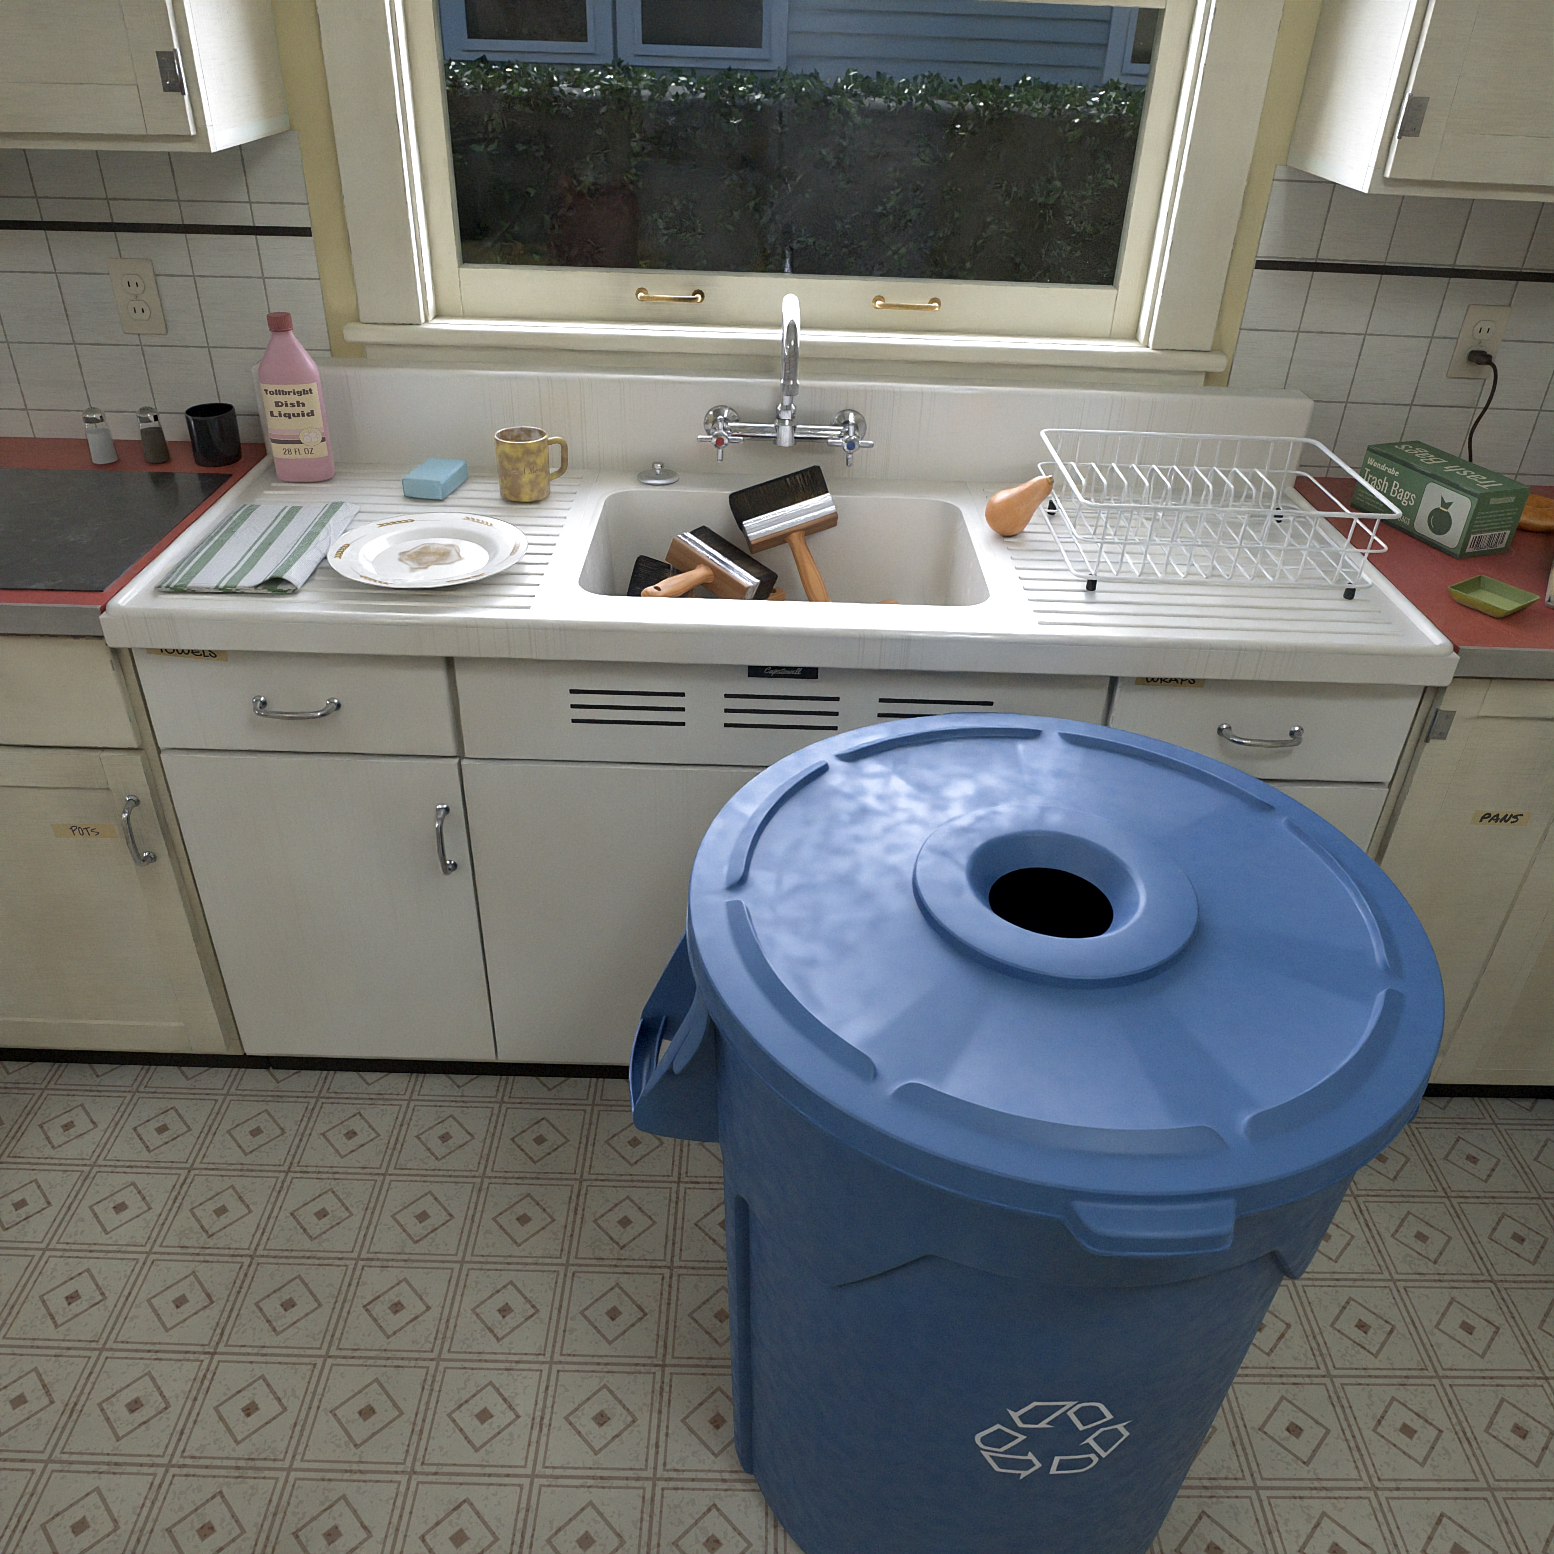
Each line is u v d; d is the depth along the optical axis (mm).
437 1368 1641
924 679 1574
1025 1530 1234
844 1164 992
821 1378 1217
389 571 1604
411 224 1840
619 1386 1628
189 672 1568
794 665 1522
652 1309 1725
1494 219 1837
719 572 1821
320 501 1825
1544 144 1504
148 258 1873
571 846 1717
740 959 1072
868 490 1944
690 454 1972
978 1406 1111
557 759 1641
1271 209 1832
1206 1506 1518
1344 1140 920
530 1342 1677
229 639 1504
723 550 1869
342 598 1550
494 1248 1800
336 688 1581
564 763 1650
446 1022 1901
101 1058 2067
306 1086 2050
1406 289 1893
